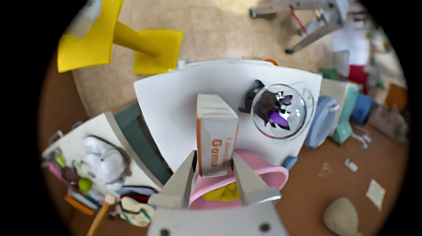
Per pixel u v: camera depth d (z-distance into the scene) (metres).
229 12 0.597
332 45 0.884
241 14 0.622
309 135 0.492
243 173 0.098
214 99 0.151
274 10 0.447
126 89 0.733
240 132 0.287
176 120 0.225
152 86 0.172
